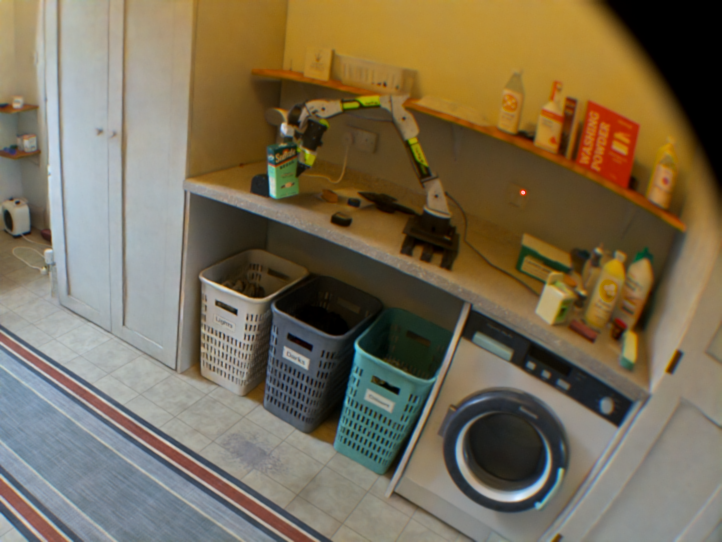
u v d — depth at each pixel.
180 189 1.870
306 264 2.341
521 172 1.439
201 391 2.308
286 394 2.082
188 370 2.420
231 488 1.887
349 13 1.554
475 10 1.213
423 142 1.663
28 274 3.121
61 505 1.800
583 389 1.155
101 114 1.942
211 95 1.694
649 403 0.959
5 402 2.206
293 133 1.429
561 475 1.247
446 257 1.369
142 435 2.083
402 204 1.807
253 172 1.951
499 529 1.562
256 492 1.873
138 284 2.310
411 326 1.959
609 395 1.094
